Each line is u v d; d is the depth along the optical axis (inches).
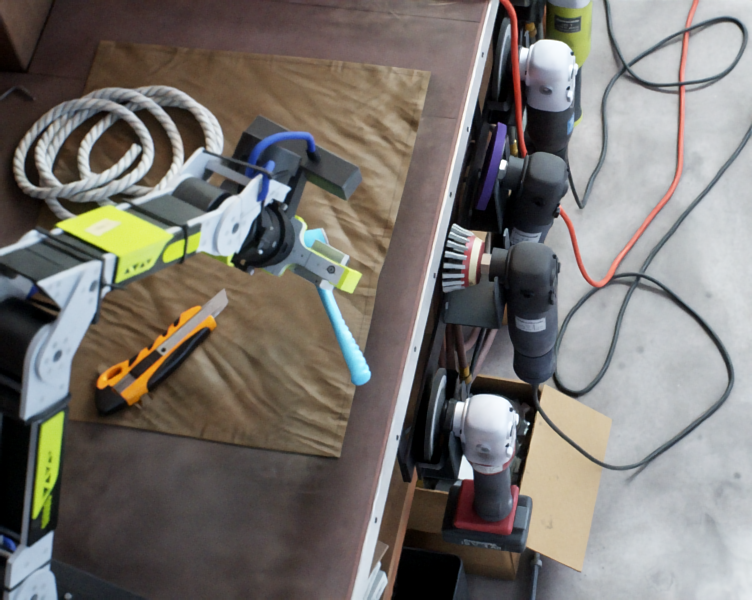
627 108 131.44
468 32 88.20
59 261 60.72
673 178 128.24
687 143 129.76
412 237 82.23
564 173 93.59
